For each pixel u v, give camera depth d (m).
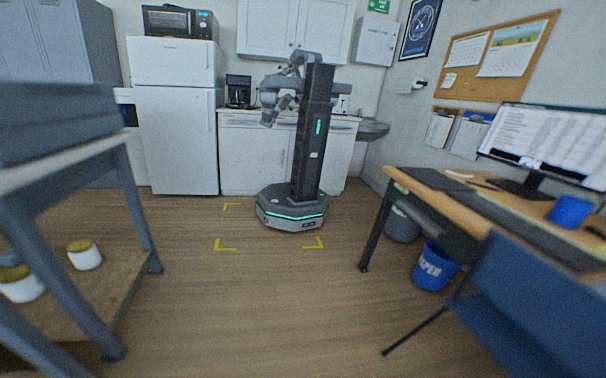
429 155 1.710
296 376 0.746
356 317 1.010
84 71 1.501
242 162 1.946
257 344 0.850
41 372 0.528
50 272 0.482
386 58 2.076
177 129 1.673
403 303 1.102
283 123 1.798
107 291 0.809
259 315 0.981
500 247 0.468
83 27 1.380
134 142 1.886
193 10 1.430
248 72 2.090
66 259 0.929
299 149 1.406
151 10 1.386
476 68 1.264
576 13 0.795
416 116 1.846
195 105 1.607
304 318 0.987
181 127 1.670
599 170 0.639
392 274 1.306
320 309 1.042
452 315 1.039
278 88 1.319
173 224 1.587
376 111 2.494
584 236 0.567
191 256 1.302
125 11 1.665
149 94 1.511
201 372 0.727
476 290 1.205
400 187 0.956
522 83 1.014
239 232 1.585
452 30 1.421
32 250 0.441
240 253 1.378
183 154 1.780
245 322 0.940
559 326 0.362
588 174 0.665
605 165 0.626
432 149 1.677
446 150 1.542
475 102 1.298
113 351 0.698
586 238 0.557
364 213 2.009
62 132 0.507
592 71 0.768
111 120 0.704
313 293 1.134
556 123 0.761
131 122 1.898
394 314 1.035
